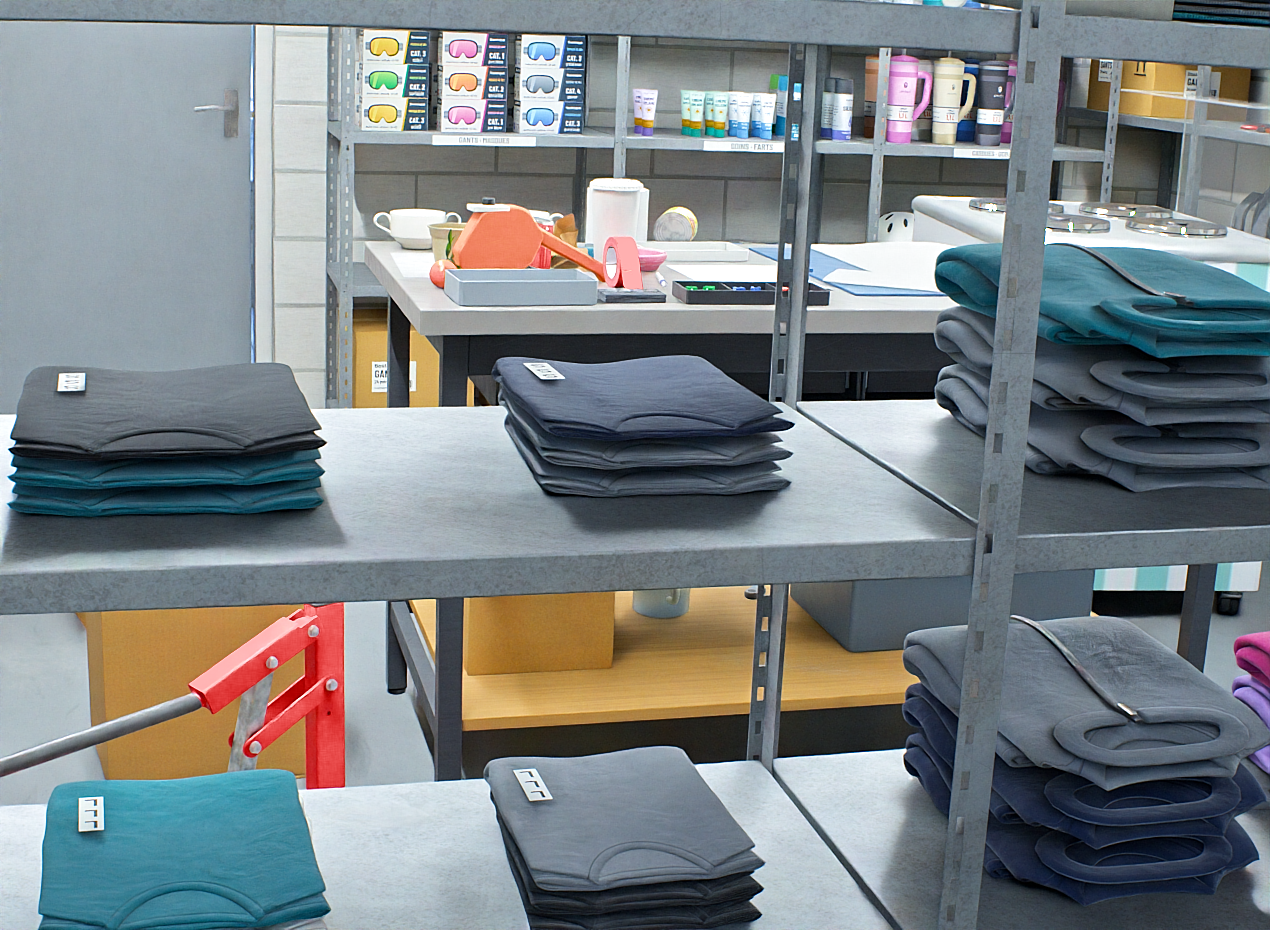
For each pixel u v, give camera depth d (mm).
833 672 3153
